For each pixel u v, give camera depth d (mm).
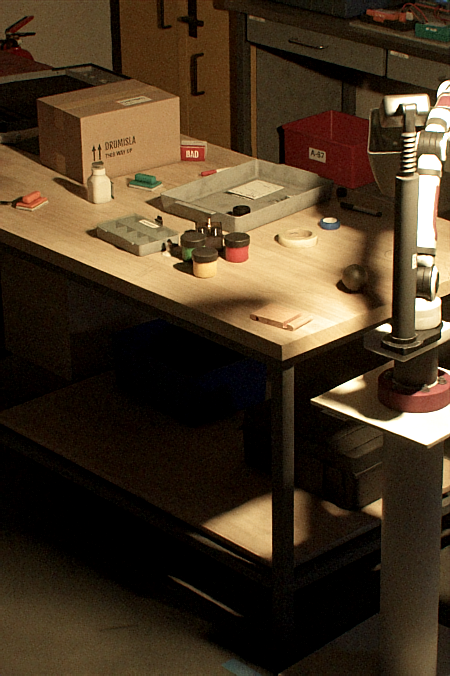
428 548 4419
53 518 5381
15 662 4717
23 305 5871
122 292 4771
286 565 4655
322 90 7797
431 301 4194
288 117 7707
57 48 8070
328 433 5037
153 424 5474
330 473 4984
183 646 4768
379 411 4259
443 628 4802
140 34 7918
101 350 5838
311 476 5043
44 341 5842
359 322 4529
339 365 6305
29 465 5681
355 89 7805
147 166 5526
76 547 5229
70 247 4964
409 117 3934
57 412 5557
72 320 5718
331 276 4749
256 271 4788
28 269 5791
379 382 4295
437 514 4402
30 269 5783
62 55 8100
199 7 7590
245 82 7361
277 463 4543
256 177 5444
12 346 5988
